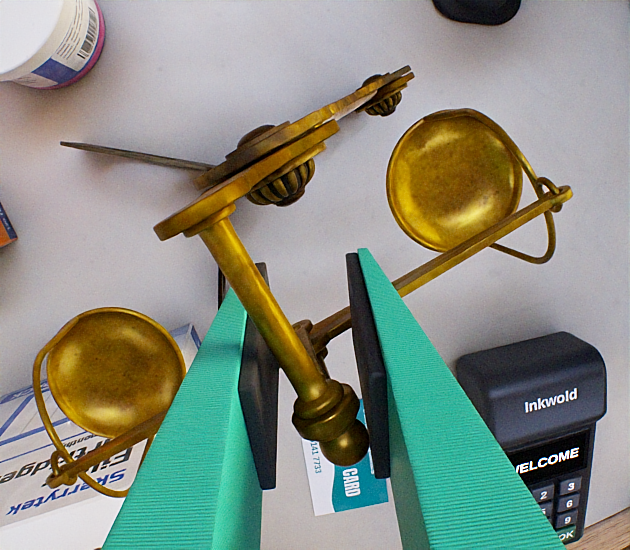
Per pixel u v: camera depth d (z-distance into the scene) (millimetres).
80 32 260
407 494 52
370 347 66
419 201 149
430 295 360
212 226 62
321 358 92
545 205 94
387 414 65
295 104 327
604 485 409
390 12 321
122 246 333
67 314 338
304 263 347
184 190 330
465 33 328
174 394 149
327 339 92
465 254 94
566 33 333
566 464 349
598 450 401
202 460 51
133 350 150
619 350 384
